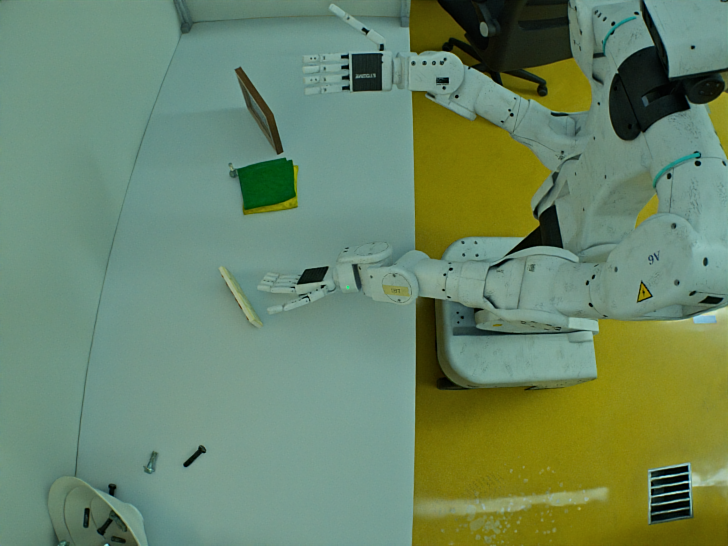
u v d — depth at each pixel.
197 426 0.930
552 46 1.679
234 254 1.077
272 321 1.018
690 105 0.423
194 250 1.082
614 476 1.536
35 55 0.702
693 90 0.390
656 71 0.449
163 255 1.077
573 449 1.585
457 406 1.658
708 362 1.690
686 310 0.496
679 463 1.536
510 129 0.830
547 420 1.630
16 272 0.720
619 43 0.502
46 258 0.816
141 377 0.967
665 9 0.368
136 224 1.110
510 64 1.719
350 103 1.246
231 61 1.319
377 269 0.845
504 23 1.539
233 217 1.114
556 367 1.332
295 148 1.189
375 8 1.361
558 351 1.351
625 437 1.592
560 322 0.640
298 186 1.145
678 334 1.742
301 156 1.179
